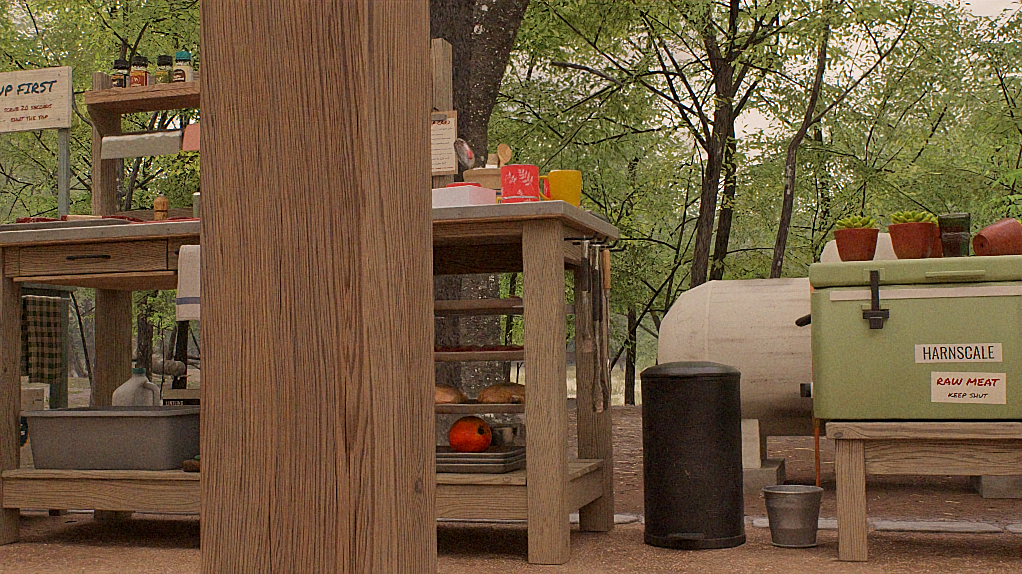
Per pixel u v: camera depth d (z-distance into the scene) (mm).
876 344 2929
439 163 3656
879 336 2928
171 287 3837
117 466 3357
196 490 3223
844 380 2946
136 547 3313
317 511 848
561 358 2973
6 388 3434
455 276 6237
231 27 890
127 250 3326
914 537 3243
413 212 939
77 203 14297
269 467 861
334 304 853
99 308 3978
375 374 854
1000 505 3858
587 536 3366
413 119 946
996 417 2842
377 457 852
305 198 865
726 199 10271
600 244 3494
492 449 3298
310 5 872
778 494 3108
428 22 988
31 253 3418
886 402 2915
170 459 3333
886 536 3269
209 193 888
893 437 2858
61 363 3935
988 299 2860
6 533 3413
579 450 3478
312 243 861
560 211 2922
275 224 871
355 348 847
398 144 913
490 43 7368
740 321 4317
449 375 6209
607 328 3276
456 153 3541
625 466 5449
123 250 3329
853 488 2897
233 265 879
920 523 3435
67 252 3382
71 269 3375
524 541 3296
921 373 2895
